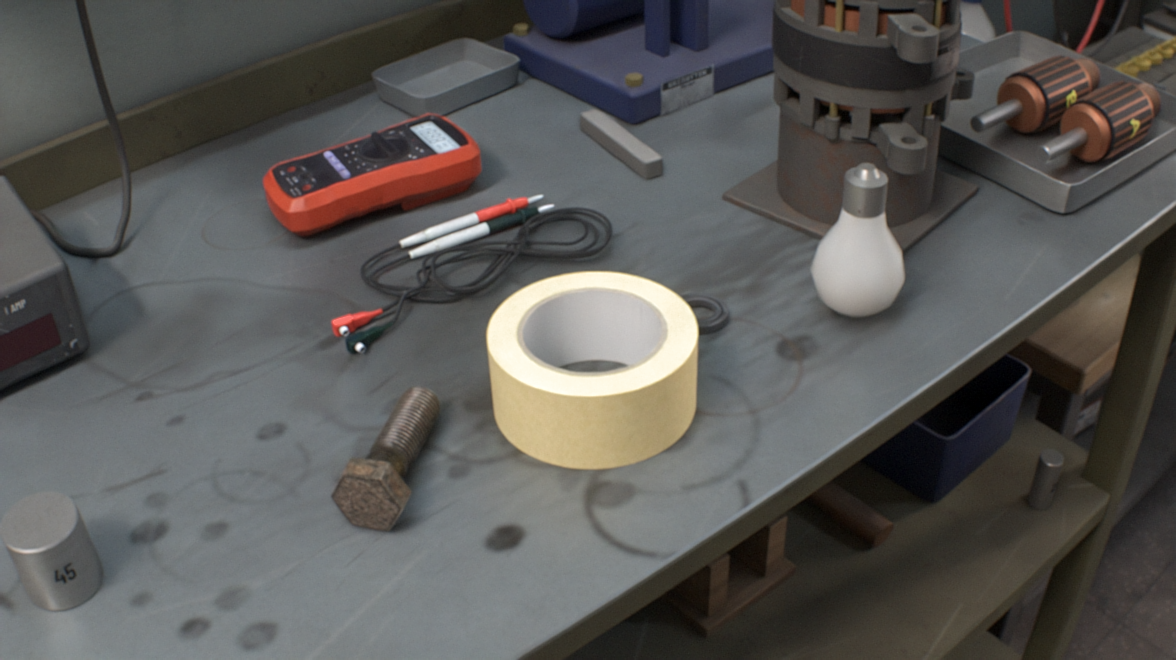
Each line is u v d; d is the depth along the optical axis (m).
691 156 0.932
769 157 0.928
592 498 0.631
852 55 0.747
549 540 0.608
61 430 0.686
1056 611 1.265
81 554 0.564
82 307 0.793
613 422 0.631
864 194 0.696
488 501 0.632
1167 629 1.596
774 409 0.684
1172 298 1.005
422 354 0.737
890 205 0.818
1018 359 1.295
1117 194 0.875
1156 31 1.618
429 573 0.591
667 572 0.627
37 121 0.891
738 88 1.032
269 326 0.767
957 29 0.763
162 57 0.942
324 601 0.576
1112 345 1.259
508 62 1.049
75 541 0.558
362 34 1.042
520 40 1.058
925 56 0.709
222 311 0.782
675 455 0.656
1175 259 0.979
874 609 1.043
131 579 0.587
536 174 0.916
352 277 0.809
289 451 0.667
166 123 0.955
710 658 1.009
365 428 0.682
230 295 0.797
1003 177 0.877
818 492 1.136
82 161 0.918
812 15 0.750
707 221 0.852
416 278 0.805
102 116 0.929
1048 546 1.090
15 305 0.688
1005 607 1.061
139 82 0.938
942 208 0.849
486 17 1.122
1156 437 1.764
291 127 1.003
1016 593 1.065
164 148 0.964
